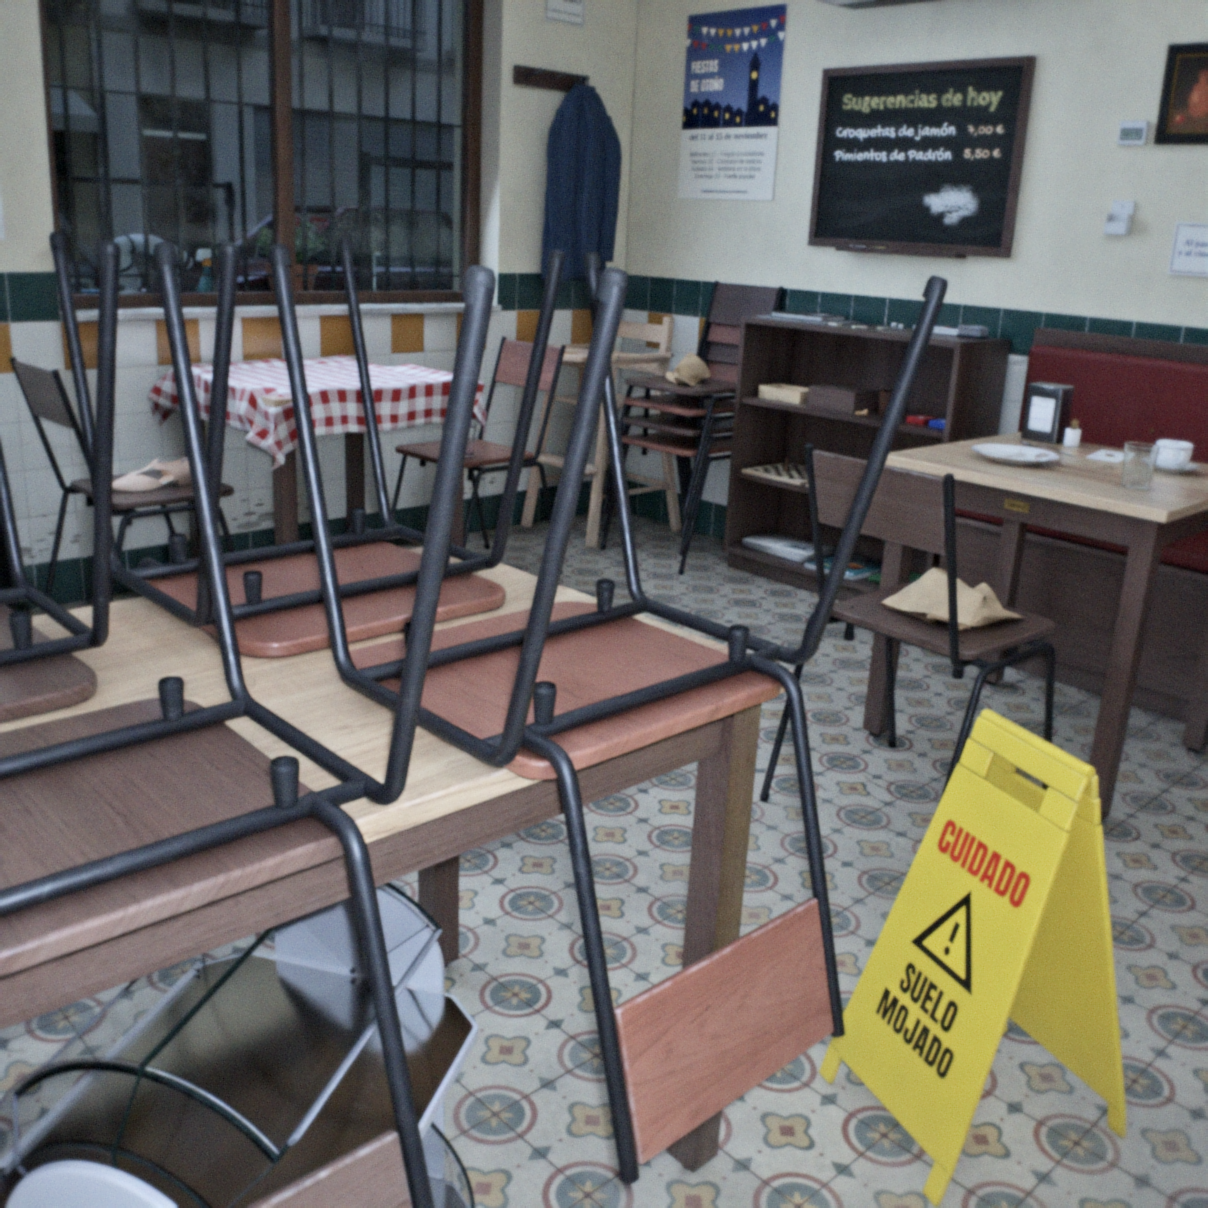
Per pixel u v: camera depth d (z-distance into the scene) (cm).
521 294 470.8
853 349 425.6
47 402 312.8
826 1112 170.9
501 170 449.2
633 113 486.4
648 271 496.4
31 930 77.7
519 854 238.8
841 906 225.2
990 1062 150.8
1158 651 319.5
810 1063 181.2
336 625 121.0
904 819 260.5
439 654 127.3
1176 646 315.5
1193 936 219.1
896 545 287.1
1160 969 208.5
